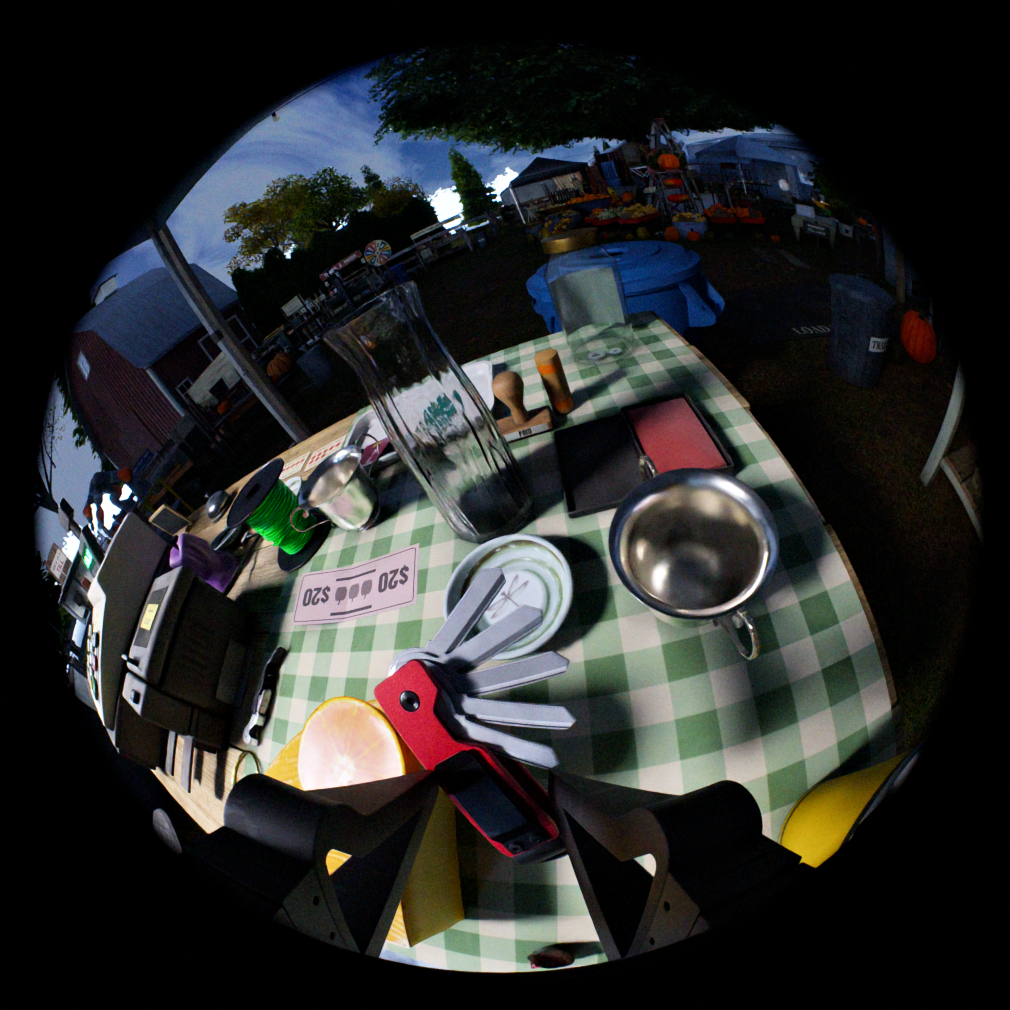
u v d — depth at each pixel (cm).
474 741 9.5
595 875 5.1
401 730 9.6
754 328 158.2
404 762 11.5
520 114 403.4
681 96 239.2
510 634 10.8
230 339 181.3
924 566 53.6
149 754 22.3
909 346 87.1
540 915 10.4
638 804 5.4
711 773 13.4
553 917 10.1
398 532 35.0
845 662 13.1
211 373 288.1
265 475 36.0
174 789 21.2
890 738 8.0
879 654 11.8
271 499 34.3
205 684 25.4
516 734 19.2
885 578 61.8
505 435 36.2
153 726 25.9
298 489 46.5
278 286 1087.5
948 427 43.4
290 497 37.3
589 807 6.1
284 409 237.3
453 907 11.0
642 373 37.3
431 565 30.6
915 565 55.9
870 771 5.3
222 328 172.7
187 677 23.5
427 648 11.4
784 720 13.3
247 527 53.0
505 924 10.3
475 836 15.2
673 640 19.4
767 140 537.9
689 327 86.8
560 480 31.3
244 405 351.0
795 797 9.9
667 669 18.5
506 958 8.0
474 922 10.6
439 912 10.0
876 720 9.5
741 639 17.5
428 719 9.6
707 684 16.8
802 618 16.2
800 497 20.9
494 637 10.9
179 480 644.2
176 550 36.7
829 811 5.6
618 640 20.9
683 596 20.7
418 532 33.9
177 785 21.6
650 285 71.2
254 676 29.8
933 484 61.9
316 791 5.3
